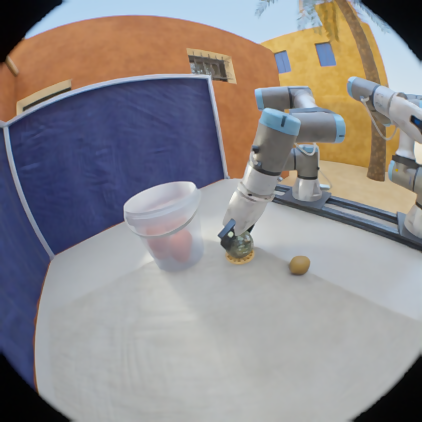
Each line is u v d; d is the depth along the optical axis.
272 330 0.230
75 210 0.605
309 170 0.520
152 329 0.264
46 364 0.112
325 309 0.230
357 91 0.195
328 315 0.216
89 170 0.617
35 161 0.426
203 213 0.704
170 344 0.232
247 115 2.308
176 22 1.137
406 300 0.136
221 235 0.318
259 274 0.361
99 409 0.074
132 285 0.383
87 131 0.552
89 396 0.093
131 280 0.401
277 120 0.190
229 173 2.369
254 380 0.152
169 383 0.158
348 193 2.291
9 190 0.312
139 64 1.177
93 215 0.673
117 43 0.917
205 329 0.258
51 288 0.359
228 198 0.802
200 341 0.235
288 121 0.186
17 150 0.339
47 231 0.526
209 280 0.374
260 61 2.173
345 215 0.433
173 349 0.222
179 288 0.363
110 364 0.177
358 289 0.234
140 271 0.432
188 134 0.872
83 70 0.853
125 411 0.090
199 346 0.226
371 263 0.272
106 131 0.614
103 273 0.435
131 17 0.809
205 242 0.516
